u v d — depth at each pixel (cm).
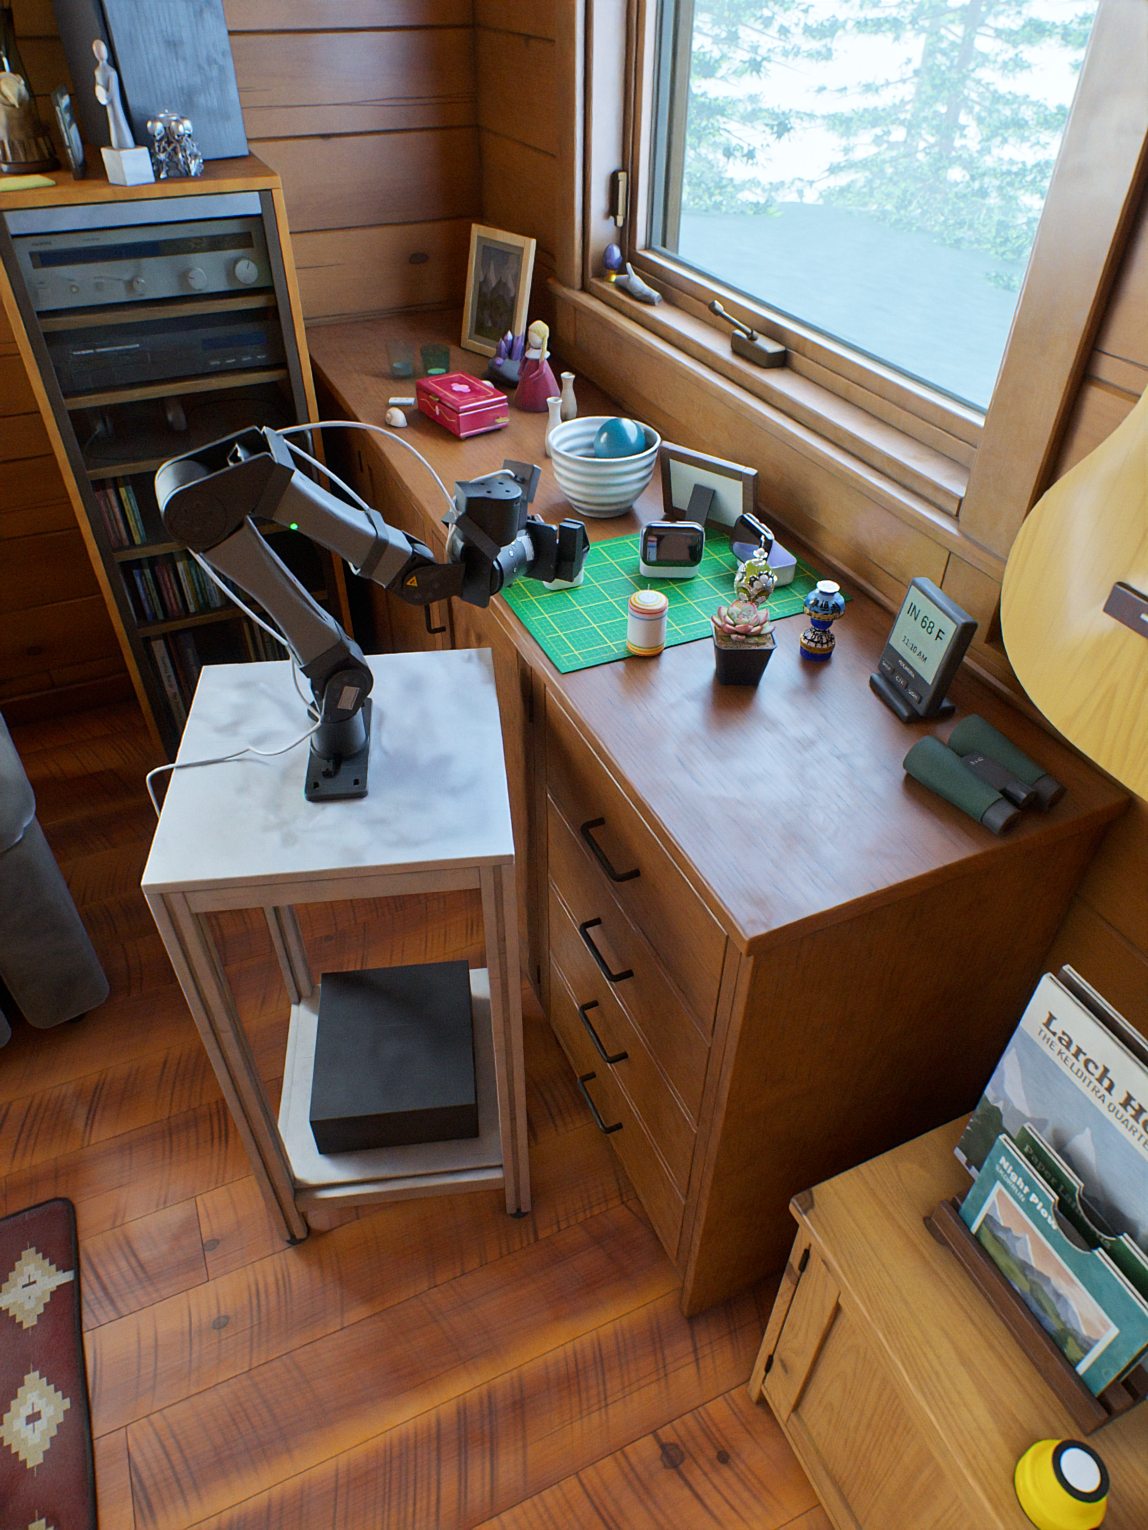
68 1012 186.2
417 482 171.5
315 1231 164.4
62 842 233.9
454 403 182.1
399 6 210.1
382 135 222.7
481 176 235.5
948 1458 92.5
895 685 122.9
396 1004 169.0
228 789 119.8
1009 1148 93.6
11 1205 167.6
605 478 152.9
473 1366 149.1
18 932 170.2
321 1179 155.8
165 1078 186.1
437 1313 154.7
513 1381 147.6
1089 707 91.5
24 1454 139.7
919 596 117.5
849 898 98.3
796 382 153.5
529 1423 143.4
